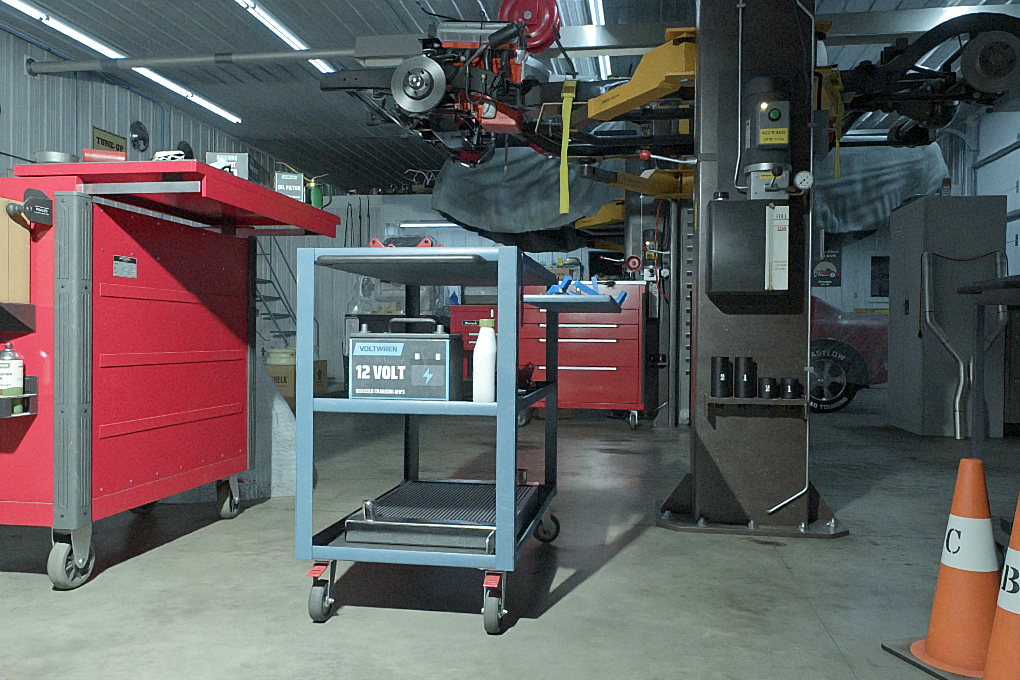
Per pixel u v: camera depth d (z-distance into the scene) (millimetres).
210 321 2884
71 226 2189
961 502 1807
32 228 2216
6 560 2569
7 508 2236
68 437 2196
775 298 3048
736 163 3066
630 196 7255
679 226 6663
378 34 8021
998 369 6100
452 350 2049
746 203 2882
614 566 2568
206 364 2860
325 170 14728
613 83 4268
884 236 12085
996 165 9770
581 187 8183
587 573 2489
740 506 3089
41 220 2161
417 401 1981
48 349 2212
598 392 6320
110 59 8030
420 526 2138
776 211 2866
